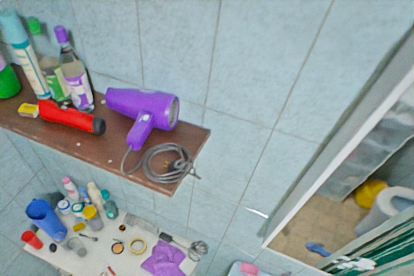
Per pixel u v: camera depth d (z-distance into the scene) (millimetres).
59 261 1207
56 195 1516
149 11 479
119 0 488
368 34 369
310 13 379
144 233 1265
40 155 1248
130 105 602
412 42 328
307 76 448
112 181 1123
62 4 548
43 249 1235
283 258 992
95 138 630
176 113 614
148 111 585
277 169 648
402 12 337
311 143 548
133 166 590
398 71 329
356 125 396
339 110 469
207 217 1002
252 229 925
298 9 381
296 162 604
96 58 623
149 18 490
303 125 523
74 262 1203
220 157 705
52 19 590
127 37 542
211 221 1013
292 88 476
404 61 324
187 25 469
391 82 335
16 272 1490
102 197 1147
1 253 1323
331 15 370
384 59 383
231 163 704
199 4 434
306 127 524
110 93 620
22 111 656
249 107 545
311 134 531
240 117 575
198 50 497
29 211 1091
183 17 461
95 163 602
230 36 452
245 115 565
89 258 1211
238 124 592
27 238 1190
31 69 626
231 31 445
